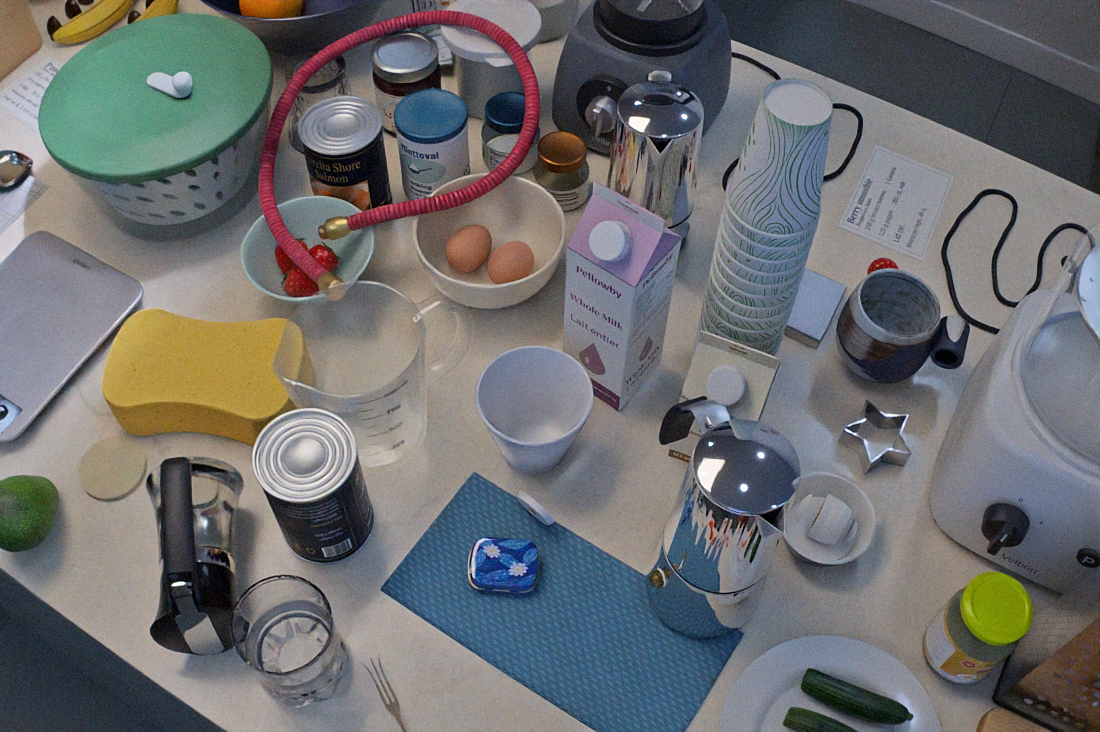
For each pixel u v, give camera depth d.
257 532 0.933
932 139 1.243
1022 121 2.637
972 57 2.774
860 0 2.861
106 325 1.028
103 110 1.018
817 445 1.002
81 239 1.116
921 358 0.995
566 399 0.964
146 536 0.926
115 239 1.117
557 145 1.111
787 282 0.896
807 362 1.054
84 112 1.017
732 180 0.853
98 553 0.914
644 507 0.961
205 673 0.859
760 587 0.851
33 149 1.194
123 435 0.982
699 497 0.753
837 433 1.010
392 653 0.877
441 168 1.101
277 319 0.997
